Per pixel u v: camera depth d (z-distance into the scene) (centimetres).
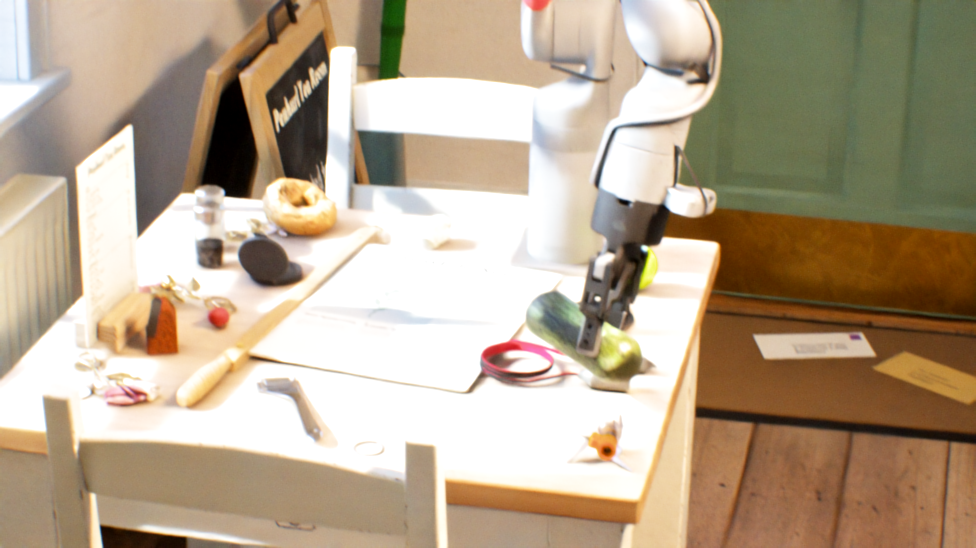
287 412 227.7
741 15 428.8
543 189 262.5
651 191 220.2
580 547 216.8
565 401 231.6
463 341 243.7
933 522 364.0
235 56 330.4
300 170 339.8
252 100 322.1
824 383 412.5
